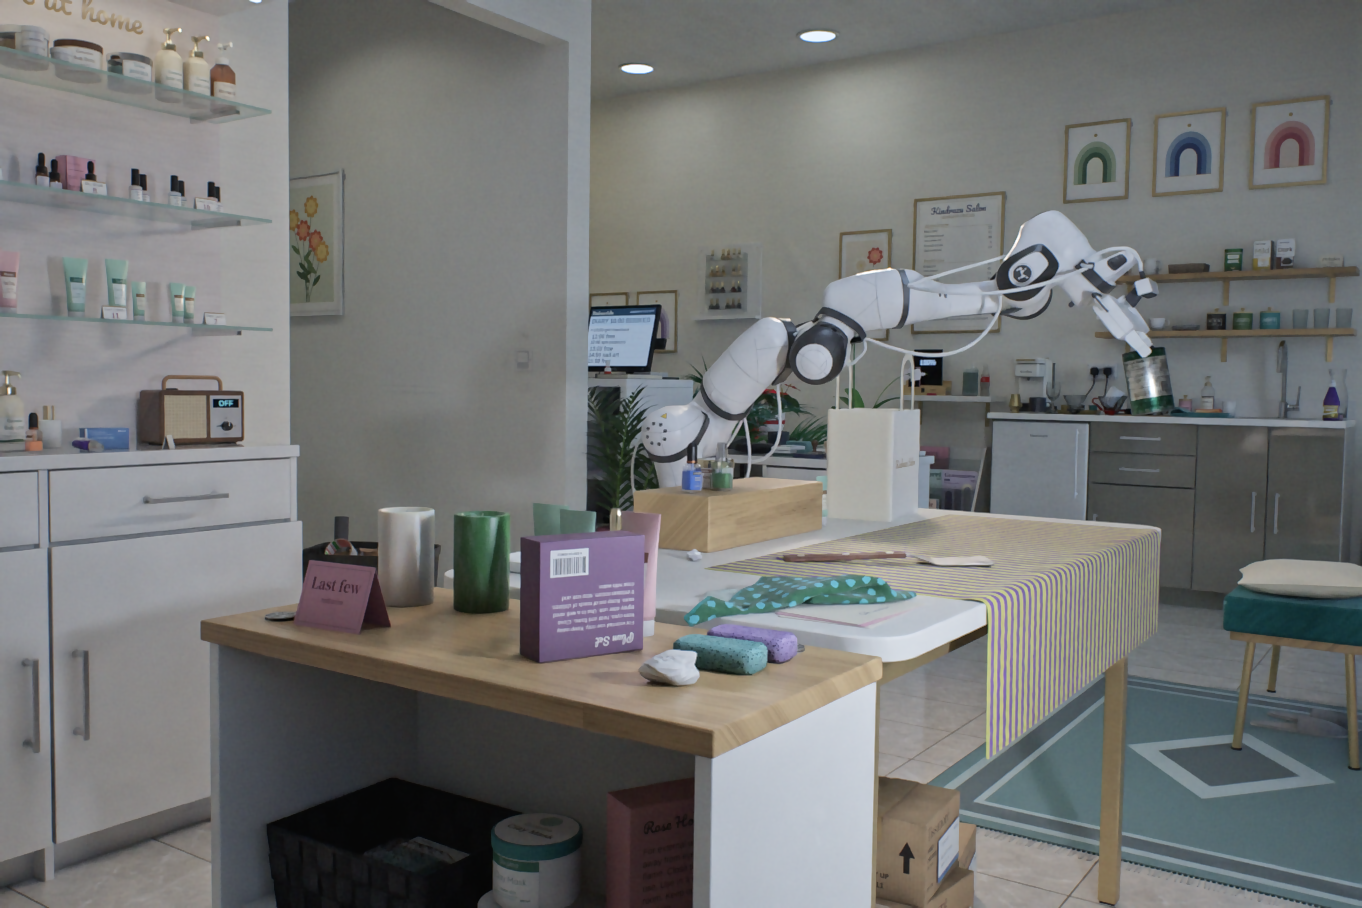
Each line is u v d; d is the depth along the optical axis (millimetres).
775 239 7167
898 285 2121
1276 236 5592
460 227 4323
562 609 1143
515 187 4159
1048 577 1639
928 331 6601
